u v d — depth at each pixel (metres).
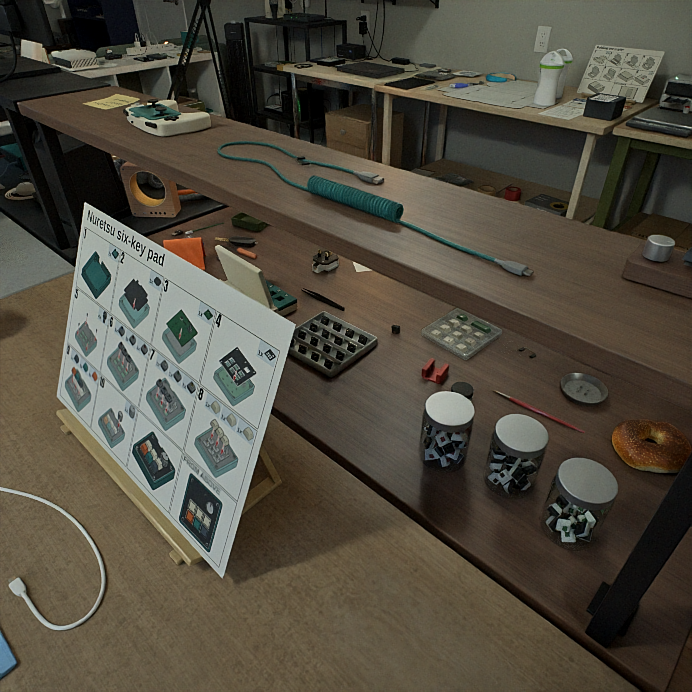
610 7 2.377
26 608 0.549
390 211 0.538
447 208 0.579
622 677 0.496
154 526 0.609
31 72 1.174
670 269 0.434
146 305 0.620
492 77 2.698
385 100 2.725
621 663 0.524
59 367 0.864
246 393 0.518
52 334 0.937
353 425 0.783
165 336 0.599
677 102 2.149
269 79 4.106
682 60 2.285
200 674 0.499
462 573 0.577
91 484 0.675
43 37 1.051
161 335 0.604
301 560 0.591
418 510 0.665
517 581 0.590
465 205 0.586
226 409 0.538
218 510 0.557
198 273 0.554
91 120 0.880
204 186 0.658
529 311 0.416
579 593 0.579
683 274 0.428
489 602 0.552
